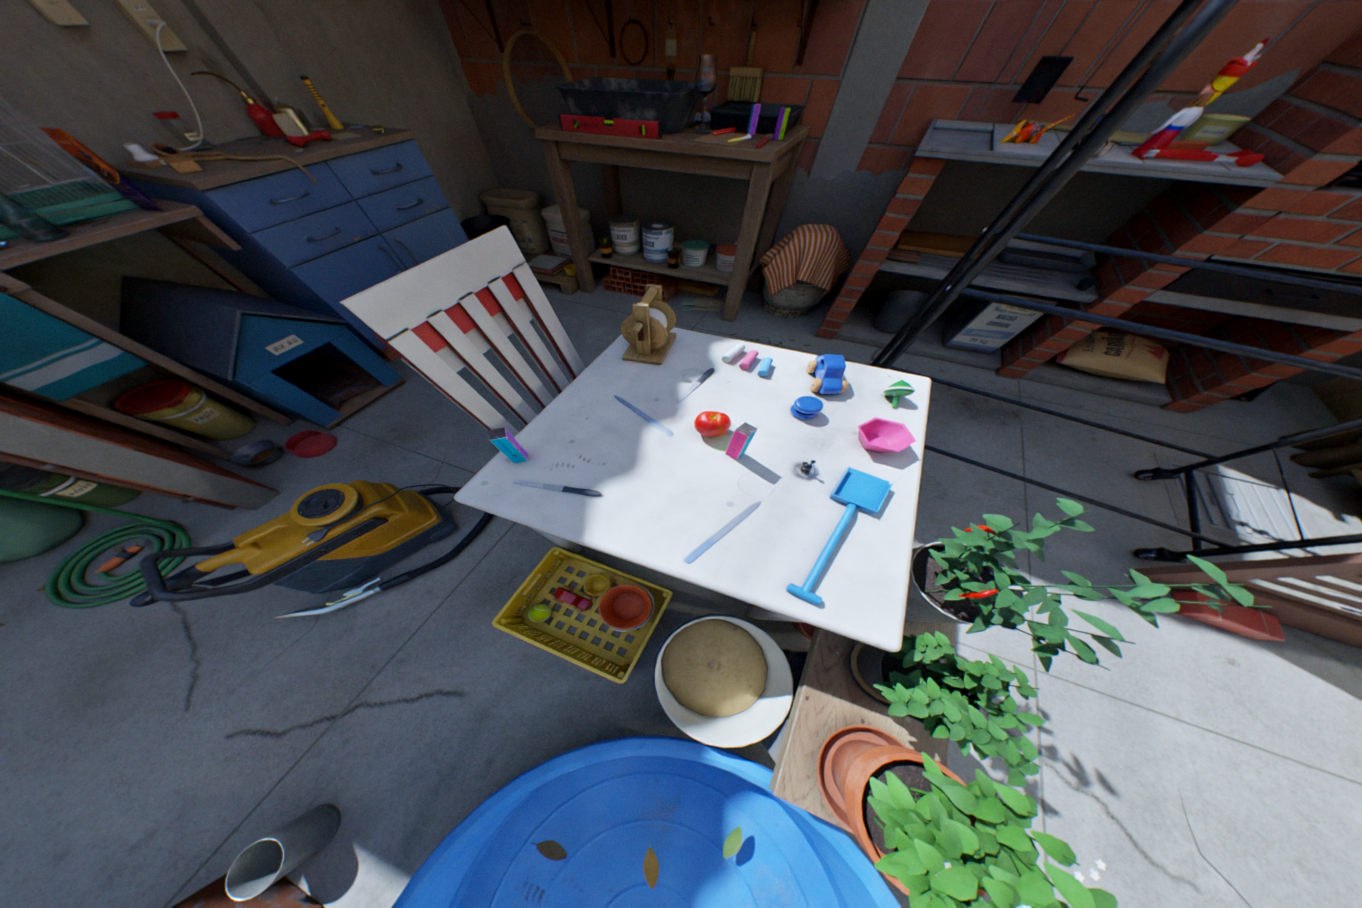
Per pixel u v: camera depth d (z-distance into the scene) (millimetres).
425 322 506
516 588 1095
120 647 995
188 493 1079
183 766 842
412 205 1462
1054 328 1464
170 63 1099
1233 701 920
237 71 1207
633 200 1997
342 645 999
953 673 509
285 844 683
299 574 890
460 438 1464
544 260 2157
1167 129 964
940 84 1252
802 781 545
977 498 1290
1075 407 1576
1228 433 1482
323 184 1234
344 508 863
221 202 1062
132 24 1022
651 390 687
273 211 1162
